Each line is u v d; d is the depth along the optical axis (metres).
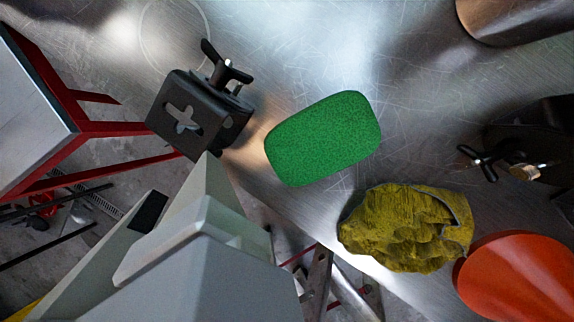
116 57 0.182
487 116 0.154
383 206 0.159
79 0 0.174
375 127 0.131
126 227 0.090
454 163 0.165
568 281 0.141
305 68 0.163
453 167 0.165
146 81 0.184
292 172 0.143
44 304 0.062
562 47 0.138
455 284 0.185
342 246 0.196
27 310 1.463
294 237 1.222
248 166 0.190
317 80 0.164
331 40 0.156
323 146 0.136
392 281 0.198
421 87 0.155
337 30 0.154
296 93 0.168
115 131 0.387
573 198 0.147
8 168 0.346
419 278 0.193
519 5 0.103
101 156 1.272
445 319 0.200
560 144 0.107
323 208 0.190
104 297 0.070
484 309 0.172
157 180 1.258
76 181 0.523
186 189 0.071
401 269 0.171
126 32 0.176
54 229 1.187
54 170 1.351
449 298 0.194
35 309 0.064
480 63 0.146
